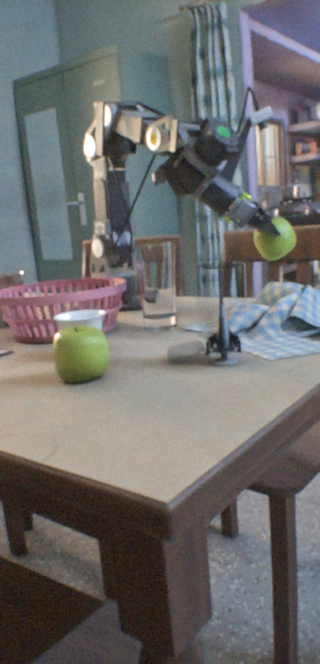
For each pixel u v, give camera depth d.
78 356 0.591
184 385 0.571
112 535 0.437
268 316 0.759
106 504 0.371
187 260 3.515
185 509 0.350
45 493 0.412
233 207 0.825
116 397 0.551
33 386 0.617
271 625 1.197
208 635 1.186
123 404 0.528
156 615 0.425
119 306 0.891
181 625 0.428
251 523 1.613
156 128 0.883
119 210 1.077
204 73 3.074
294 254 1.317
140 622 0.439
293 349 0.673
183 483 0.362
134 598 0.437
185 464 0.389
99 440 0.446
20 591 0.730
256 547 1.495
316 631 1.161
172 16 3.208
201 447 0.415
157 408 0.508
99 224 1.075
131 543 0.424
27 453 0.433
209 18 2.935
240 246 1.411
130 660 0.594
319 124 5.266
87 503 0.383
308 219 4.386
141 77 3.112
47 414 0.520
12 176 3.544
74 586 1.395
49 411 0.528
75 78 3.150
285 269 4.141
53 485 0.404
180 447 0.418
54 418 0.507
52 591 0.726
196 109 3.186
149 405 0.519
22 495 0.542
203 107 3.092
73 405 0.539
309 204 4.827
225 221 3.195
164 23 3.252
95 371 0.604
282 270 4.100
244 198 0.828
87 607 0.690
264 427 0.447
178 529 0.345
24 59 3.563
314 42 5.645
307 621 1.196
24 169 3.618
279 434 0.463
